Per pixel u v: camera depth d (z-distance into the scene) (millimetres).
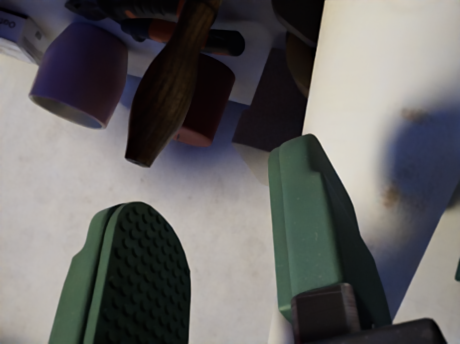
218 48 412
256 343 551
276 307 184
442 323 521
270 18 399
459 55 173
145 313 133
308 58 326
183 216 605
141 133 233
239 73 521
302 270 97
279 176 117
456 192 551
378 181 170
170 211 610
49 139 669
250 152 434
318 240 100
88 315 118
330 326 86
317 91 194
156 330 134
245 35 439
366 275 113
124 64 547
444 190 178
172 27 441
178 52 241
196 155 622
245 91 563
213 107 506
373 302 110
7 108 695
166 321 141
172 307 146
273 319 185
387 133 172
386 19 178
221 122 627
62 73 509
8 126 687
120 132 651
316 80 197
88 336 114
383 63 175
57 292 611
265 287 565
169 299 146
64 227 632
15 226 646
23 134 679
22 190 657
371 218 170
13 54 612
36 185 655
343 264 96
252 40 444
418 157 171
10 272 630
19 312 614
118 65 536
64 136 666
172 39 246
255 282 568
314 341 81
